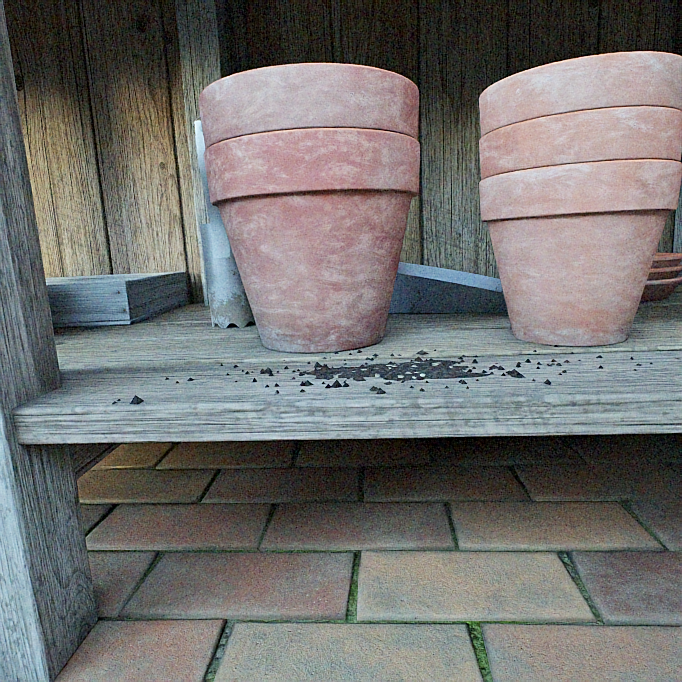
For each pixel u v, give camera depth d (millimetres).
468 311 642
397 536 515
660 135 368
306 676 353
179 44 798
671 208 391
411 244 908
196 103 812
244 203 413
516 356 402
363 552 493
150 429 321
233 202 422
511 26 832
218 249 593
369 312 451
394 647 375
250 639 388
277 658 369
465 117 862
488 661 364
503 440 743
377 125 395
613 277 399
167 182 919
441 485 620
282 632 394
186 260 947
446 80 854
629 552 472
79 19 883
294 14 852
